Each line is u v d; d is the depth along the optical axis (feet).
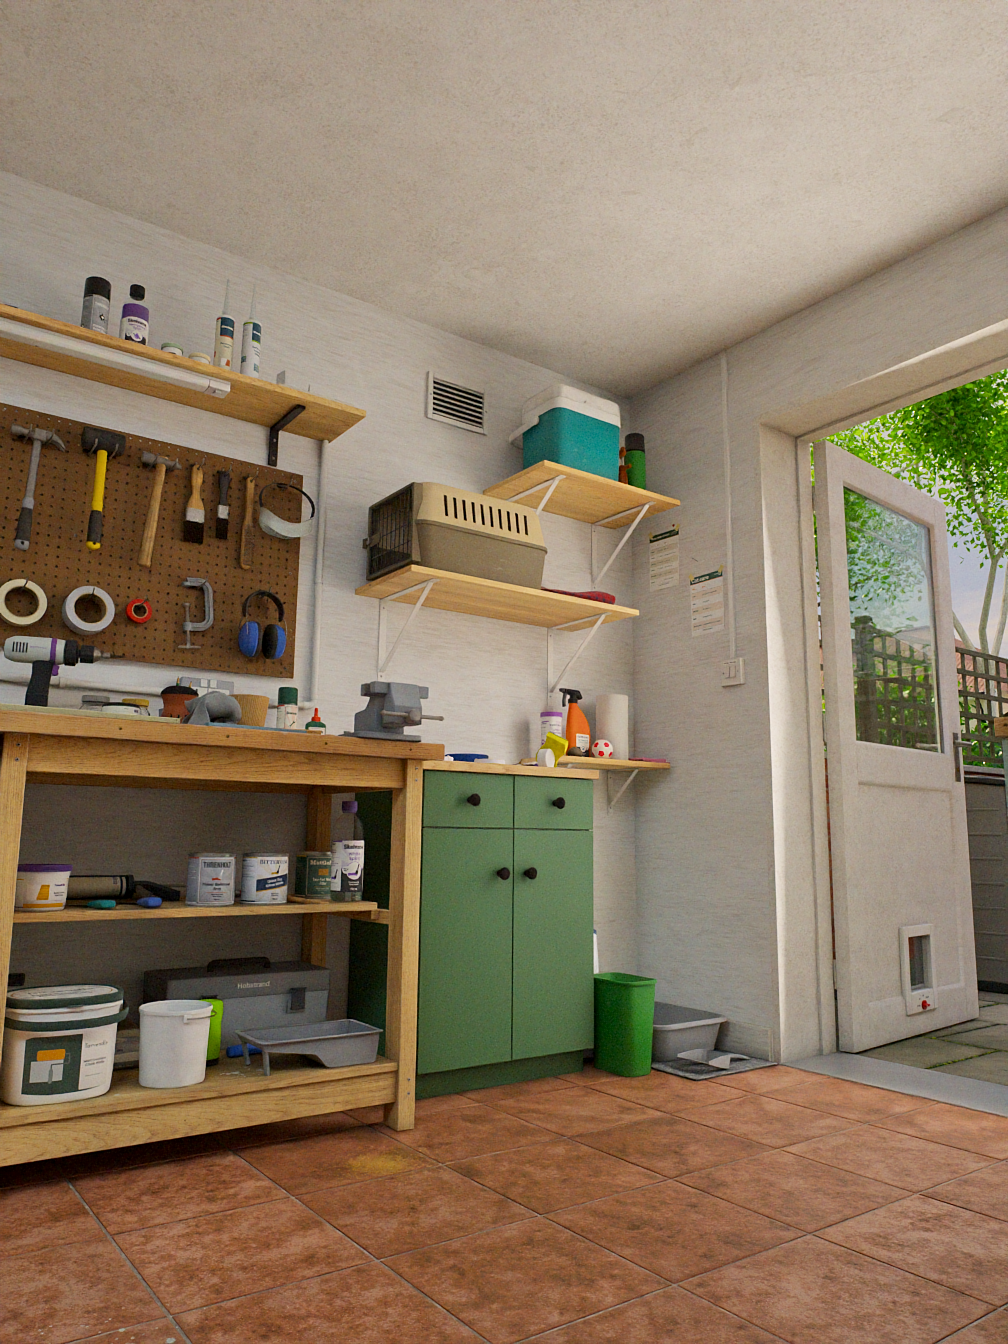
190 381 8.112
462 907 8.276
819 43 6.704
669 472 11.539
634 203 8.460
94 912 6.437
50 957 7.538
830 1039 9.841
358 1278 4.707
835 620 10.509
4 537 7.658
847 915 9.976
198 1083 6.474
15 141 7.741
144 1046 6.410
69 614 7.688
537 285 9.749
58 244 8.286
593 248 9.121
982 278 8.524
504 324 10.502
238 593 8.760
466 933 8.266
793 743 10.100
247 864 7.294
